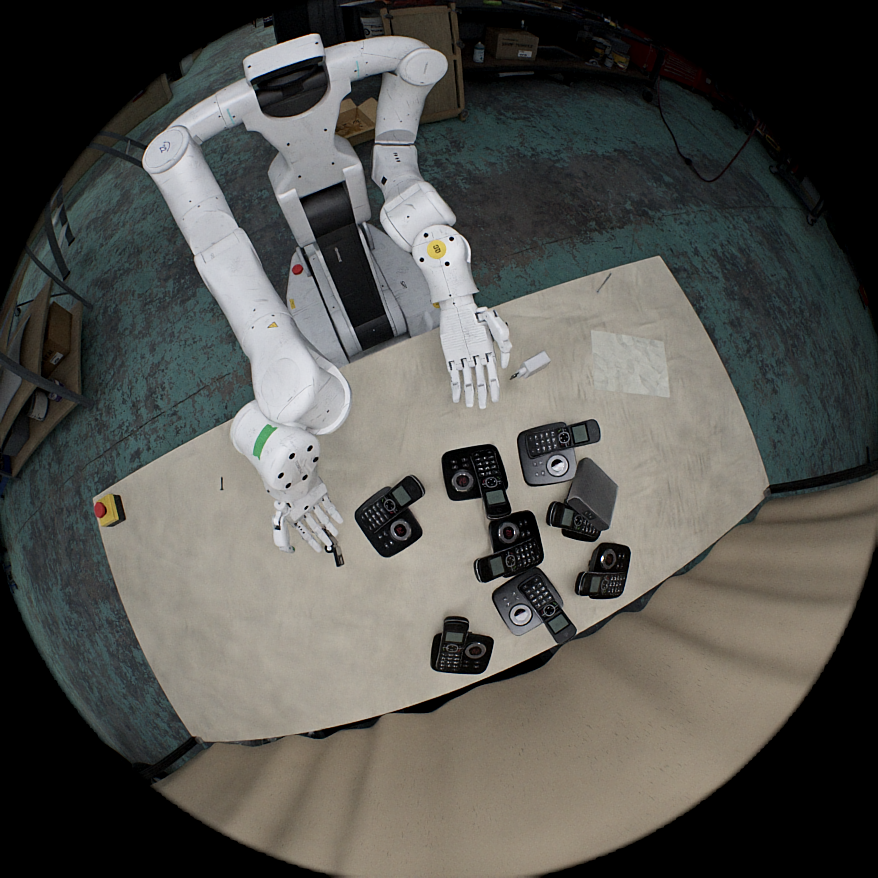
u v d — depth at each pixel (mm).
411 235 553
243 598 762
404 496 723
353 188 765
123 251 1762
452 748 529
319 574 777
